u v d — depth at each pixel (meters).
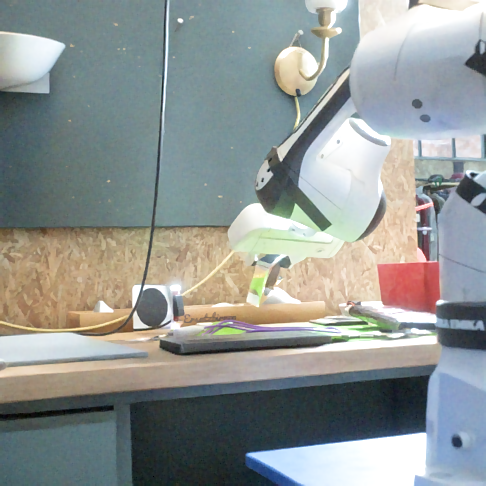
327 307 1.599
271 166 1.092
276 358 0.897
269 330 1.049
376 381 1.610
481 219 0.613
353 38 1.624
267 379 0.894
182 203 1.470
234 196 1.511
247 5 1.536
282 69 1.537
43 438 0.818
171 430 1.443
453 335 0.629
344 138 1.151
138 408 1.421
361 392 1.596
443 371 0.628
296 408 1.539
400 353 0.960
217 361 0.870
